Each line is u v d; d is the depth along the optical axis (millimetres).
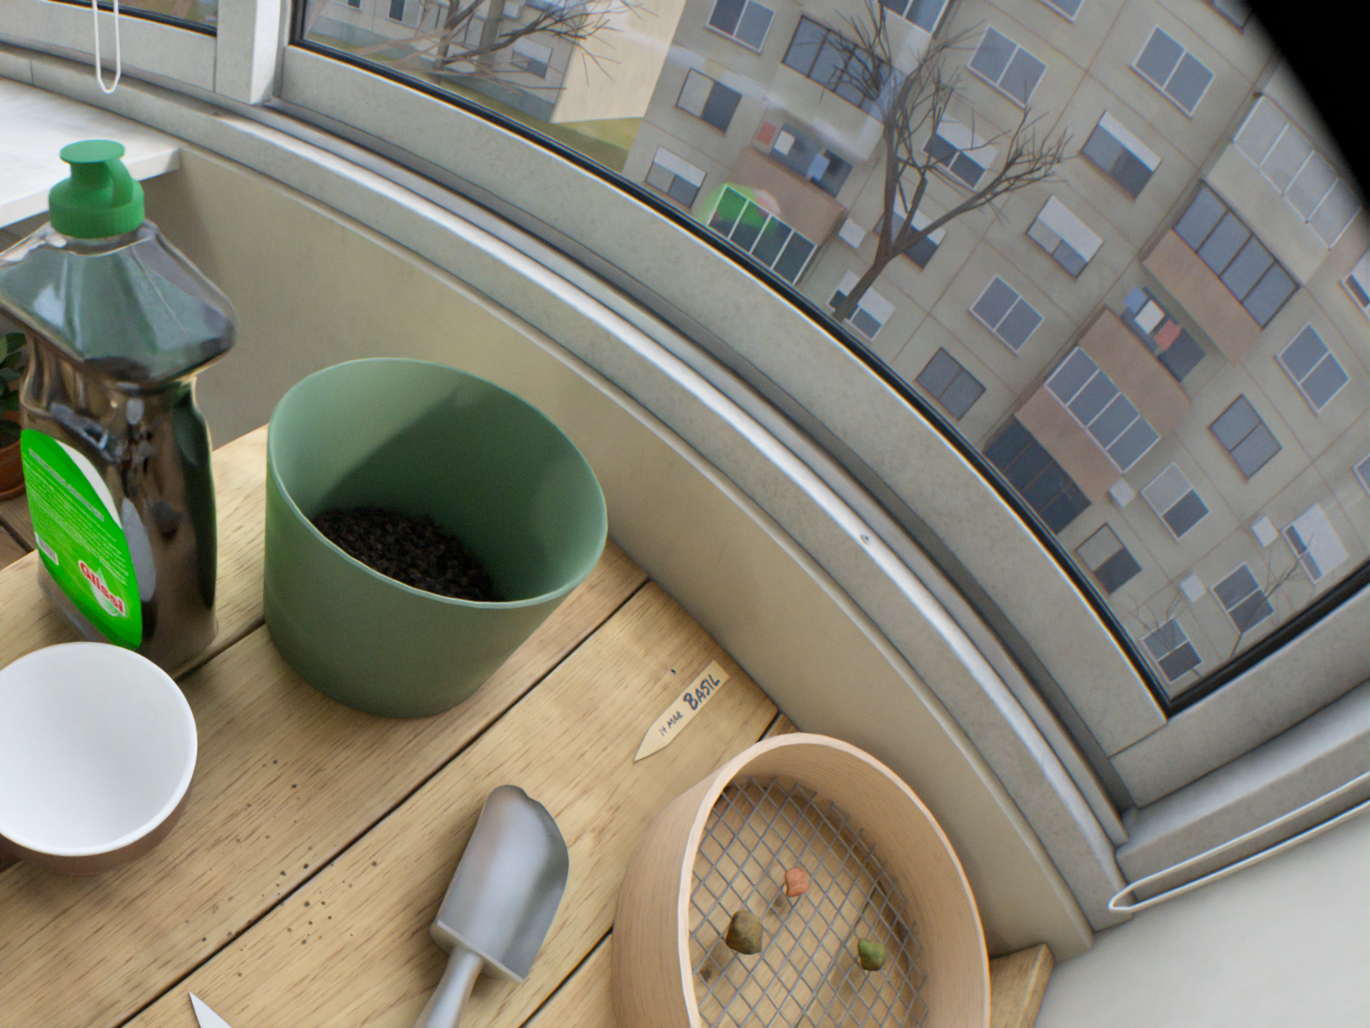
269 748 409
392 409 386
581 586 452
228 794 399
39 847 317
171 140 545
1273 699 126
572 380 419
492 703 418
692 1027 286
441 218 431
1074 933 261
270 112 486
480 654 339
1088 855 248
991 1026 286
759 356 346
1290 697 115
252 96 475
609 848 383
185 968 365
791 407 355
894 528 312
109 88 555
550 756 405
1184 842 188
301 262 538
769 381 358
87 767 397
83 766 397
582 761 404
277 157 488
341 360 583
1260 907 128
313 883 380
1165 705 200
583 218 382
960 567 305
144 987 362
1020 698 279
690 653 433
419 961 363
